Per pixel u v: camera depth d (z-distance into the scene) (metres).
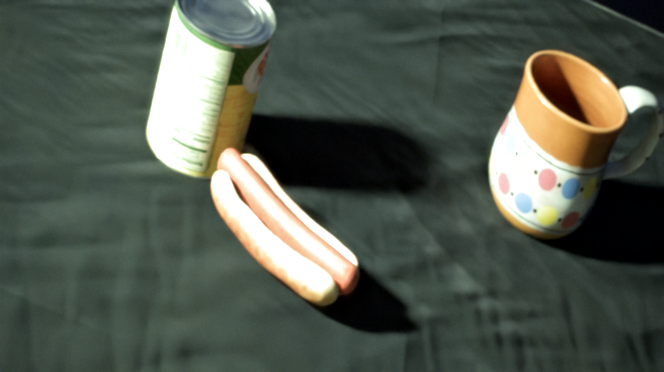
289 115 1.066
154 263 0.896
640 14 3.543
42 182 0.914
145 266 0.891
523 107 1.021
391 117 1.113
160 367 0.833
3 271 0.843
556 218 1.031
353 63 1.151
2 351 0.796
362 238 0.989
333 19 1.191
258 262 0.932
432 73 1.183
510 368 0.943
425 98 1.151
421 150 1.094
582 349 0.984
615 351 0.996
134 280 0.879
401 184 1.052
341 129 1.077
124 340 0.838
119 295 0.864
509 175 1.034
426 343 0.932
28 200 0.897
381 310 0.940
